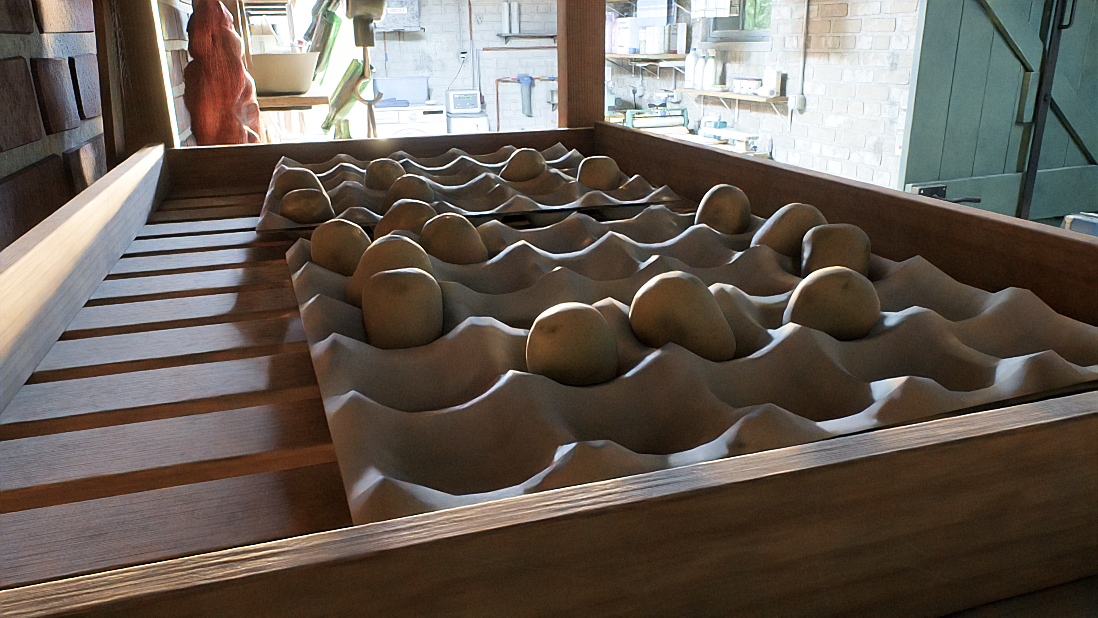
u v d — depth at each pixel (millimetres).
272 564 148
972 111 2264
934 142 2243
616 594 171
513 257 413
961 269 403
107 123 675
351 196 560
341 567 149
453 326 329
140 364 350
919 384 243
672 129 5124
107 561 213
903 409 239
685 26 5185
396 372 292
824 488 180
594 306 322
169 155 755
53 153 627
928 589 201
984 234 387
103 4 692
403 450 238
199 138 1172
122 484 257
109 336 378
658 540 170
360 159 808
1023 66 2288
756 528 178
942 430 194
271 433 281
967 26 2167
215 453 268
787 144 4367
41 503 251
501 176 663
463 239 429
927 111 2201
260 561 149
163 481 261
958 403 244
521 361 305
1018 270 371
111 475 256
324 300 333
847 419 238
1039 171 2408
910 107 2190
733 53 4795
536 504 166
